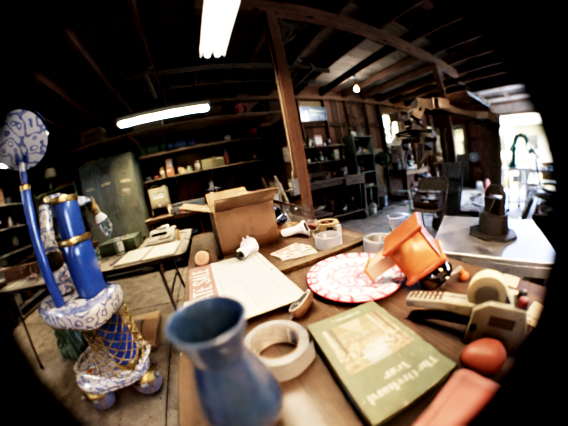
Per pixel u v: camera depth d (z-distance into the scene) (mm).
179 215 2706
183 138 3177
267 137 3691
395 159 4848
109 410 648
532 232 409
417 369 199
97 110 2466
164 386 901
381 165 4321
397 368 214
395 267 506
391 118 496
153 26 1642
